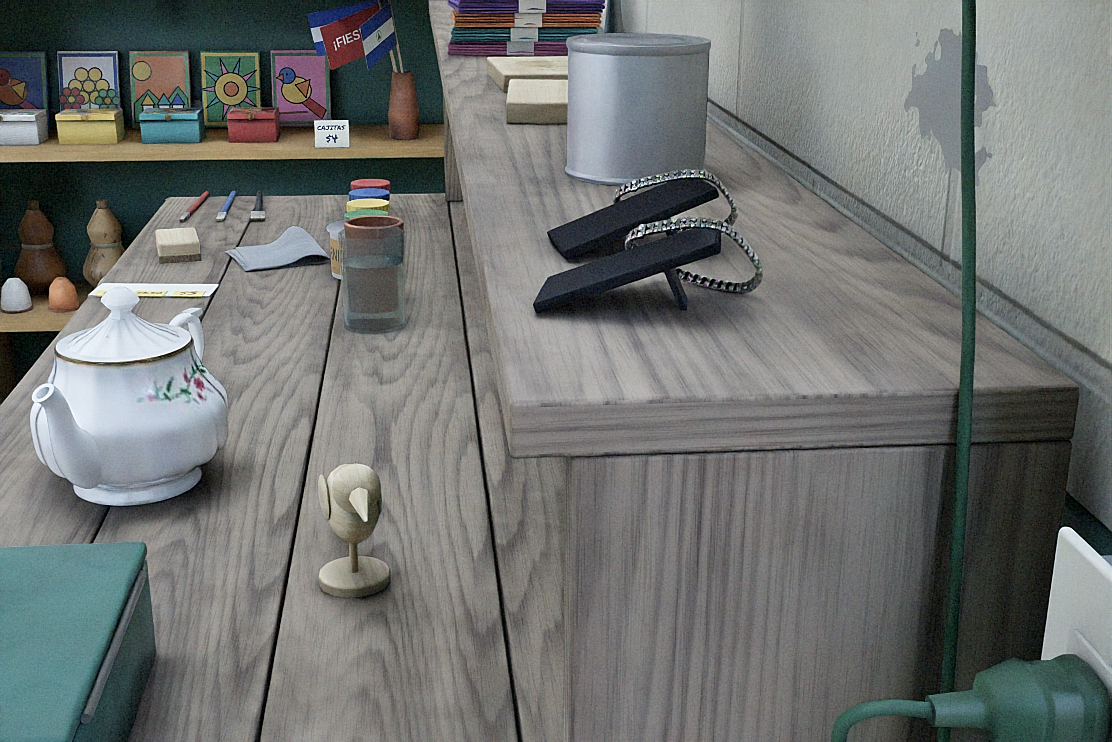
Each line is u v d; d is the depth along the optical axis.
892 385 0.452
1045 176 0.498
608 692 0.473
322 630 0.932
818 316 0.527
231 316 1.632
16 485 1.158
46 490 1.149
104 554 0.857
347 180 3.202
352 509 0.931
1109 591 0.374
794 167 0.828
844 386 0.451
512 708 0.845
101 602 0.798
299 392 1.383
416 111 2.952
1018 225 0.522
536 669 0.887
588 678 0.470
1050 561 0.474
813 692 0.481
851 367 0.469
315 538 1.066
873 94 0.682
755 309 0.535
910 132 0.633
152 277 1.796
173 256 1.866
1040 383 0.455
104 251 3.077
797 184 0.774
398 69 3.132
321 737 0.813
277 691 0.860
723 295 0.554
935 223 0.605
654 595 0.462
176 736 0.814
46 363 1.462
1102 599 0.378
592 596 0.460
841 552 0.465
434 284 1.773
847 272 0.590
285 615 0.951
